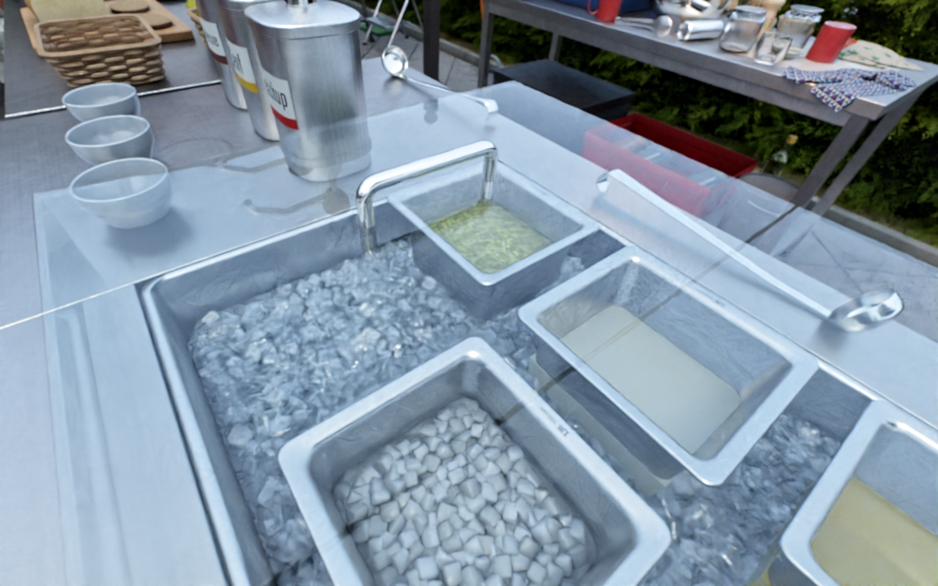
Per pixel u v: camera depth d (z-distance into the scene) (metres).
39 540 0.244
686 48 1.363
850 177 1.579
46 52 0.674
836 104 1.118
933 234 2.062
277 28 0.410
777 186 1.584
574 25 1.642
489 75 2.914
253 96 0.570
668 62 1.437
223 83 0.679
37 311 0.366
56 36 0.896
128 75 0.751
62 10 0.907
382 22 3.720
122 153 0.506
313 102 0.467
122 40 0.876
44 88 0.743
